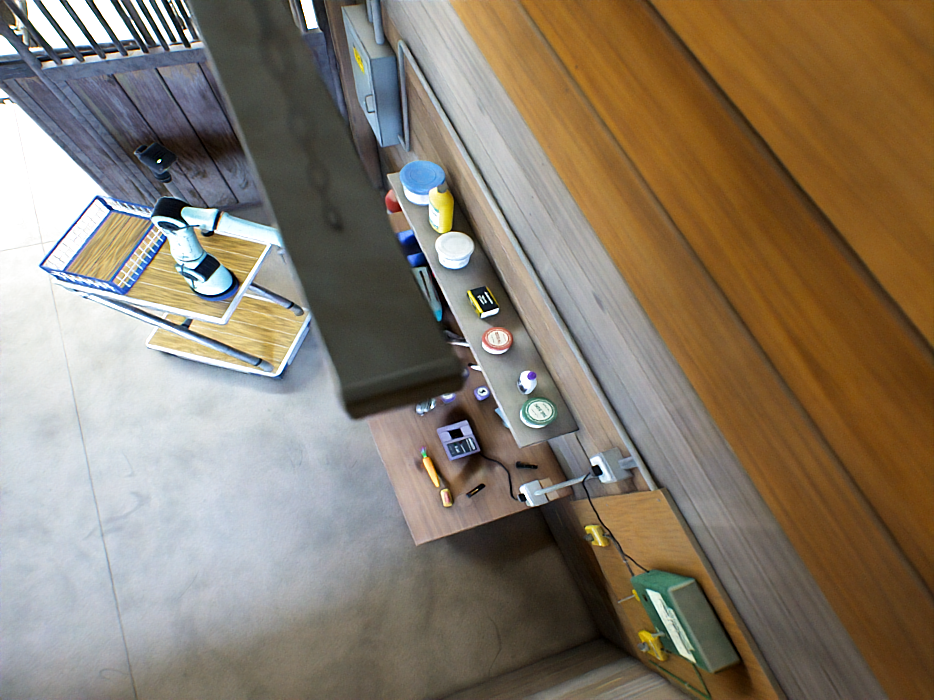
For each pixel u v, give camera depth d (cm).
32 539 266.8
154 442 290.0
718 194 77.3
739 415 92.8
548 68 107.2
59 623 254.1
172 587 264.0
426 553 280.2
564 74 102.7
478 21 128.6
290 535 277.8
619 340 125.0
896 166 53.1
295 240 49.5
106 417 292.9
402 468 211.0
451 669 260.7
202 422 296.4
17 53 226.2
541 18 102.7
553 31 100.6
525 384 170.5
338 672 256.1
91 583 261.6
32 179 347.3
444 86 170.3
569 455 200.3
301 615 264.1
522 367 183.5
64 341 307.4
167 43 236.4
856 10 51.0
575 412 174.8
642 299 107.9
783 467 87.2
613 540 180.8
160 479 283.0
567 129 109.5
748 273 77.9
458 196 204.6
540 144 123.4
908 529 68.9
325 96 56.7
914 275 55.6
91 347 307.4
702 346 95.1
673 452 121.5
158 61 240.7
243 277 227.3
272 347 302.1
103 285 213.9
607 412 141.9
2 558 262.5
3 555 263.0
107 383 300.2
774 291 74.5
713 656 124.0
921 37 47.0
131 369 304.5
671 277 95.7
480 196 179.4
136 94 253.3
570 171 115.1
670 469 126.2
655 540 147.0
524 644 267.6
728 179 74.4
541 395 180.1
